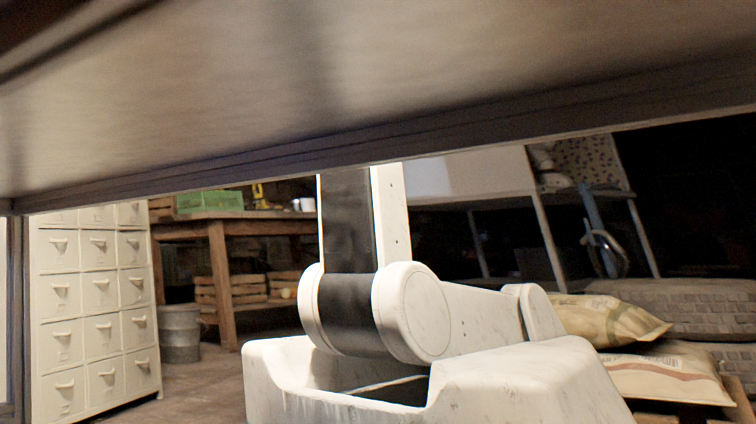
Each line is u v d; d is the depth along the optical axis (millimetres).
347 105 722
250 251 7383
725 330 2160
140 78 577
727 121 10931
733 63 574
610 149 5186
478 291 1100
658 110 612
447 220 10610
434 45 514
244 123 802
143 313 2549
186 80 590
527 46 526
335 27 463
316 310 1093
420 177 4661
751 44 544
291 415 1043
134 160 1082
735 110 588
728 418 1498
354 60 547
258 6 417
